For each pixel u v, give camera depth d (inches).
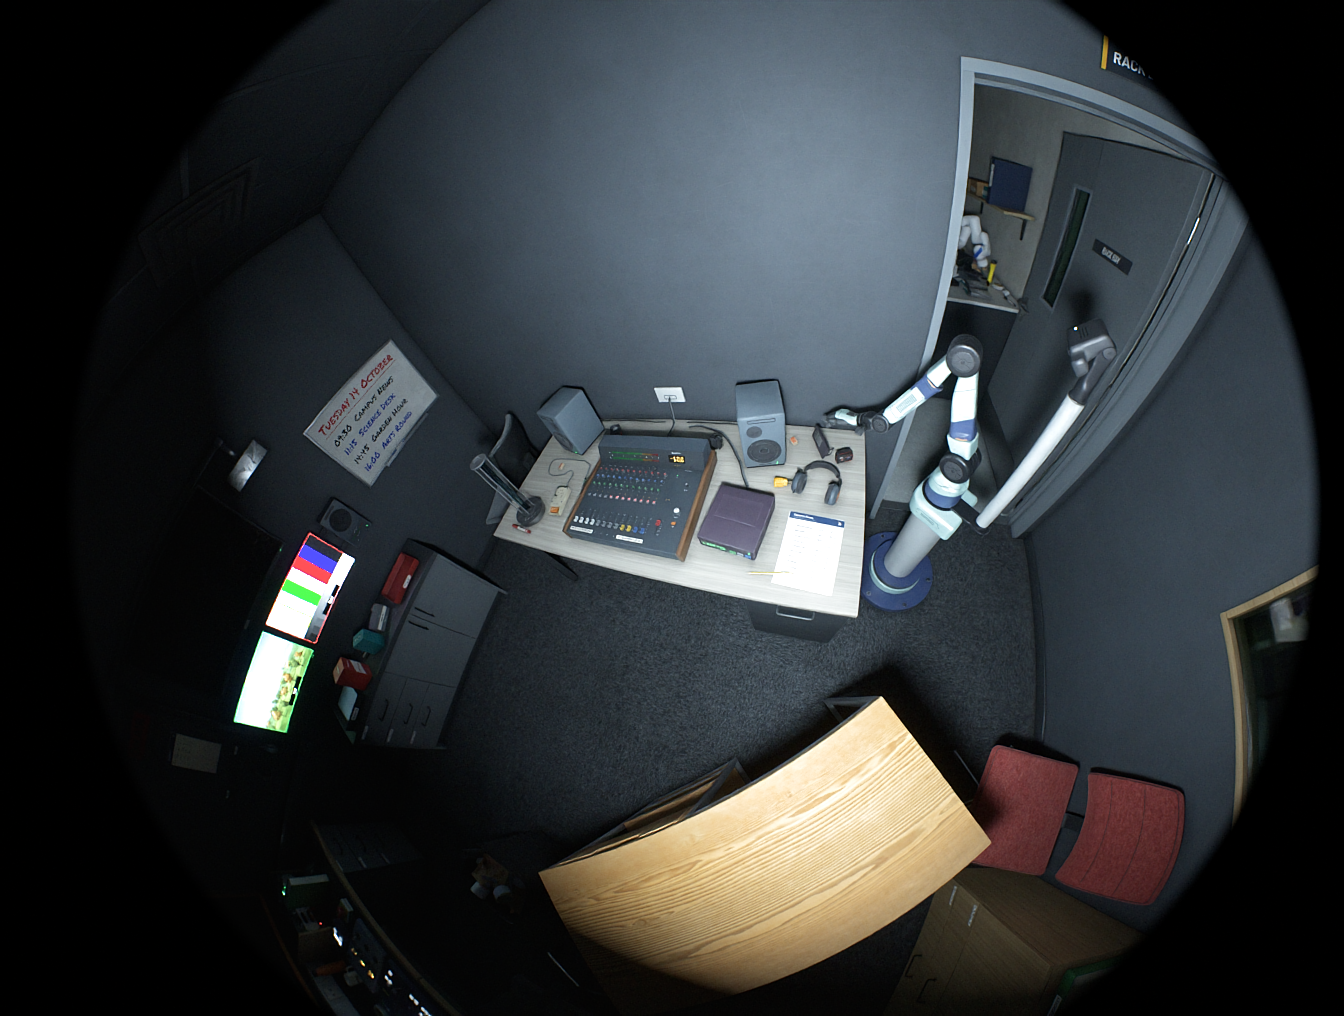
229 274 18.64
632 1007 10.97
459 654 72.21
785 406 55.44
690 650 69.15
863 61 12.40
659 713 62.88
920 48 9.24
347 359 48.63
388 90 13.60
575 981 25.93
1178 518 18.16
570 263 41.16
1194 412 14.63
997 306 58.18
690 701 63.05
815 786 22.60
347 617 54.42
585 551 53.67
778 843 20.35
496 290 47.45
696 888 19.04
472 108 19.96
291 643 39.01
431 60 12.63
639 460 57.16
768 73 15.99
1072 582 40.75
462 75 15.63
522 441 73.58
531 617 82.44
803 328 41.79
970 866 28.91
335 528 49.02
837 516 46.39
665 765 56.48
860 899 15.33
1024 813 23.21
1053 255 35.01
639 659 70.43
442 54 12.36
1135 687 20.14
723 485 50.74
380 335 54.54
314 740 40.43
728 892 18.37
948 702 49.15
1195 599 13.75
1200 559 13.86
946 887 26.24
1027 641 48.97
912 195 22.23
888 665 56.98
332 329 43.30
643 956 14.97
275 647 35.39
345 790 43.82
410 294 50.06
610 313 48.17
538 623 80.98
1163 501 21.07
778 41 12.84
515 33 12.21
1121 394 26.90
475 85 17.22
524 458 74.51
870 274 31.93
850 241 29.43
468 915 37.08
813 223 29.10
